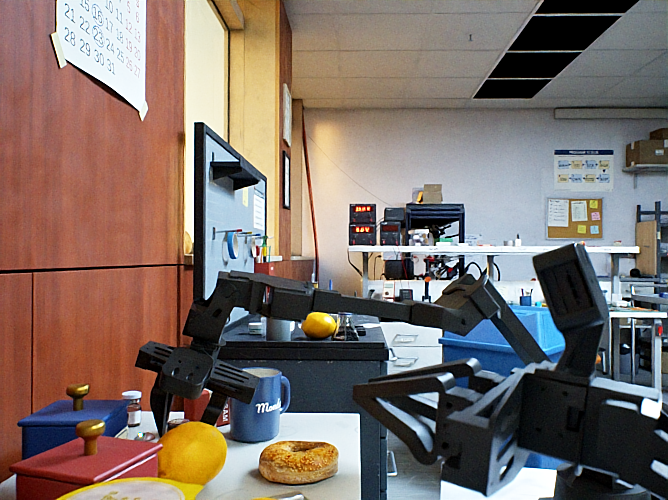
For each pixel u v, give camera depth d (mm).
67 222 829
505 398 287
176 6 1324
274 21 3044
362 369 1340
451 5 3261
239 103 3045
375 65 4285
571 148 5487
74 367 851
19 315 710
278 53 3041
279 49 3051
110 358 975
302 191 5543
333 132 5538
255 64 3045
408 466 2816
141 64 1105
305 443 676
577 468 302
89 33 885
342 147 5536
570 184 5483
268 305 687
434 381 324
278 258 2903
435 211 4144
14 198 700
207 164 1403
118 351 1008
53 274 791
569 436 306
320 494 604
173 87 1304
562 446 308
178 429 610
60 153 809
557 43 3811
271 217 3041
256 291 654
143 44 1116
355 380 1340
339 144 5537
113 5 976
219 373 679
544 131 5494
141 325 1115
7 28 685
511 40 3755
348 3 3240
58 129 803
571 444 306
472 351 2469
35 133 746
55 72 794
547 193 5491
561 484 788
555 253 304
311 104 5386
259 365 1345
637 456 277
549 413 312
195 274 1349
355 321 1872
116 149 997
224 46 2944
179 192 1351
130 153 1058
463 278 772
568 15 3362
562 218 5468
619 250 3589
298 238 5189
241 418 769
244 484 630
